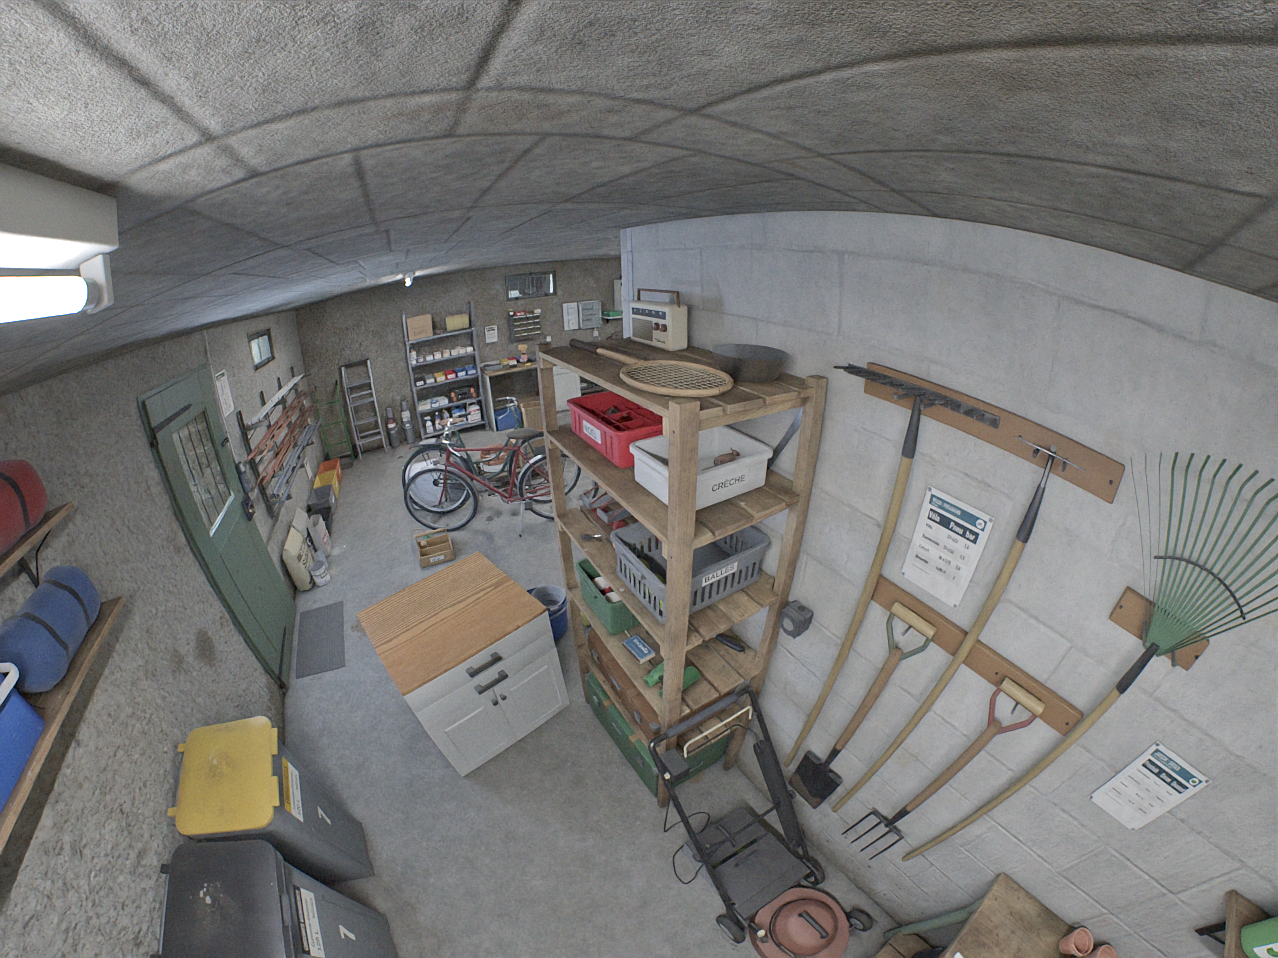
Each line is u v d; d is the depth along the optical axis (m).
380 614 1.749
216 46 0.054
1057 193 0.223
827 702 1.166
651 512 1.012
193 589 1.303
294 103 0.138
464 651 1.598
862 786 0.961
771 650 1.343
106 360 0.760
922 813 0.801
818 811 1.262
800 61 0.172
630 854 1.382
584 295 6.424
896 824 0.892
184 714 0.864
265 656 1.840
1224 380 0.165
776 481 1.126
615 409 1.481
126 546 0.830
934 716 0.795
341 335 4.788
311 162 0.248
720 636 1.444
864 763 1.032
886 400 0.801
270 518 2.703
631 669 1.410
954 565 0.731
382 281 3.365
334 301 4.548
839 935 0.802
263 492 2.627
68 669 0.307
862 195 0.560
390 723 1.942
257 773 0.767
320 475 4.444
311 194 0.339
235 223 0.308
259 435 2.777
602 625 1.607
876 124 0.249
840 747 1.035
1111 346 0.346
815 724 1.232
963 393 0.642
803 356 1.002
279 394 3.220
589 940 0.972
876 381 0.717
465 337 5.772
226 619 1.554
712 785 1.705
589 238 1.968
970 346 0.610
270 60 0.086
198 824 0.499
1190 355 0.214
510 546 3.582
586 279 6.324
